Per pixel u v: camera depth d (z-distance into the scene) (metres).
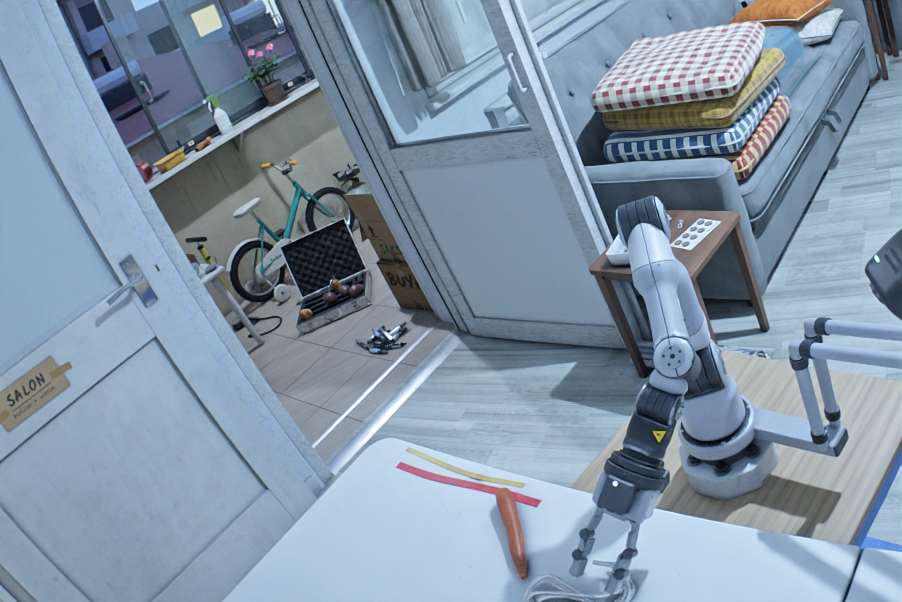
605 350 2.549
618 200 2.479
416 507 1.058
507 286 2.633
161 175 3.499
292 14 2.547
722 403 1.003
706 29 2.674
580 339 2.581
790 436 0.988
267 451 1.974
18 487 1.363
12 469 1.359
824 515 0.942
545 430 2.251
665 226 0.920
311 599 0.921
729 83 2.253
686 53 2.468
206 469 1.815
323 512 1.097
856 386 1.149
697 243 2.112
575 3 3.764
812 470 1.023
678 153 2.430
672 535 0.881
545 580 0.867
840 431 0.964
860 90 3.647
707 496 1.043
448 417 2.456
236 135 3.977
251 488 1.924
